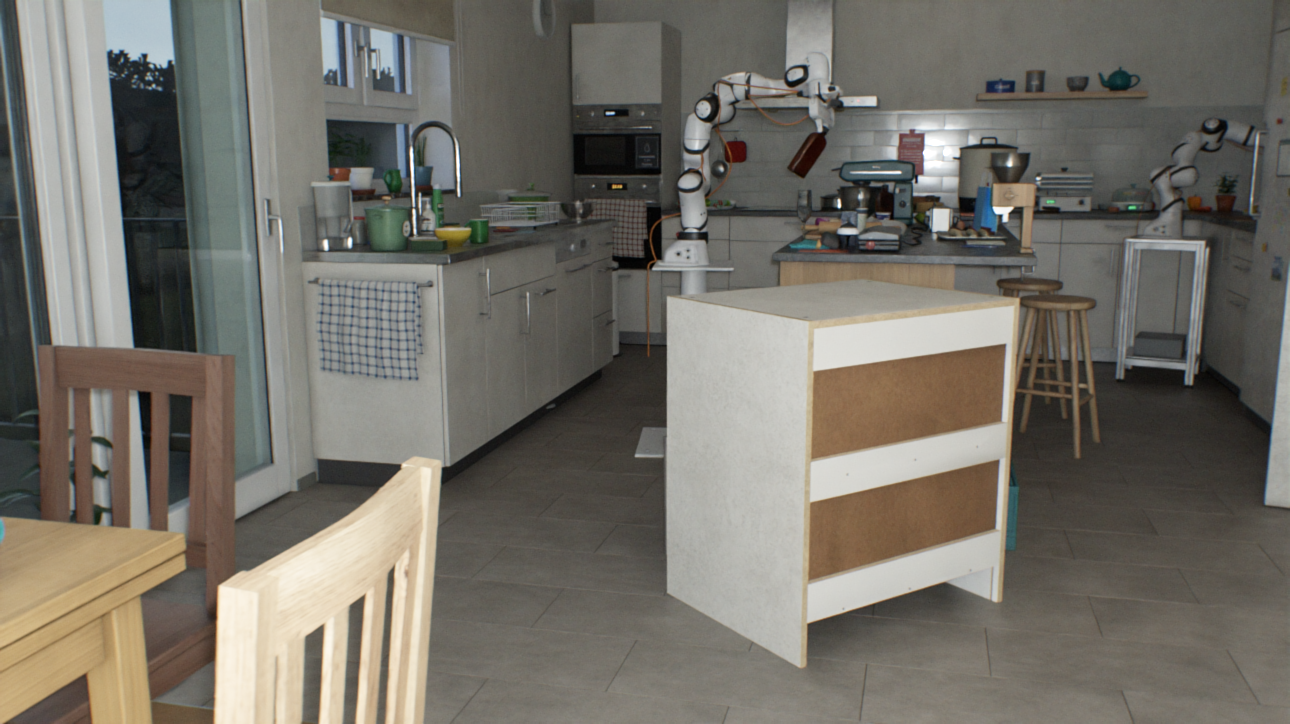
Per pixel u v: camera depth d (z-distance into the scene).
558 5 6.991
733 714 2.554
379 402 4.252
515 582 3.351
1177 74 6.915
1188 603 3.173
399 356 4.129
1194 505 4.056
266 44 3.967
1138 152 7.042
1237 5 6.767
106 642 1.488
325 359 4.227
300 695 1.007
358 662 2.827
